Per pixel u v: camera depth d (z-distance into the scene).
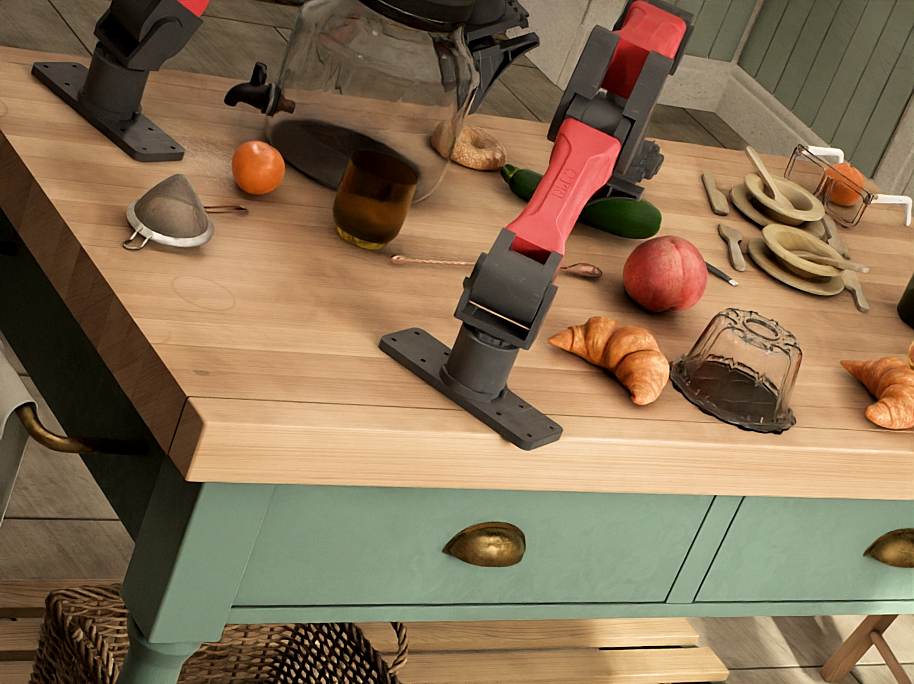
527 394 2.422
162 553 2.276
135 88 2.555
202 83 2.769
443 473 2.321
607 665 3.464
